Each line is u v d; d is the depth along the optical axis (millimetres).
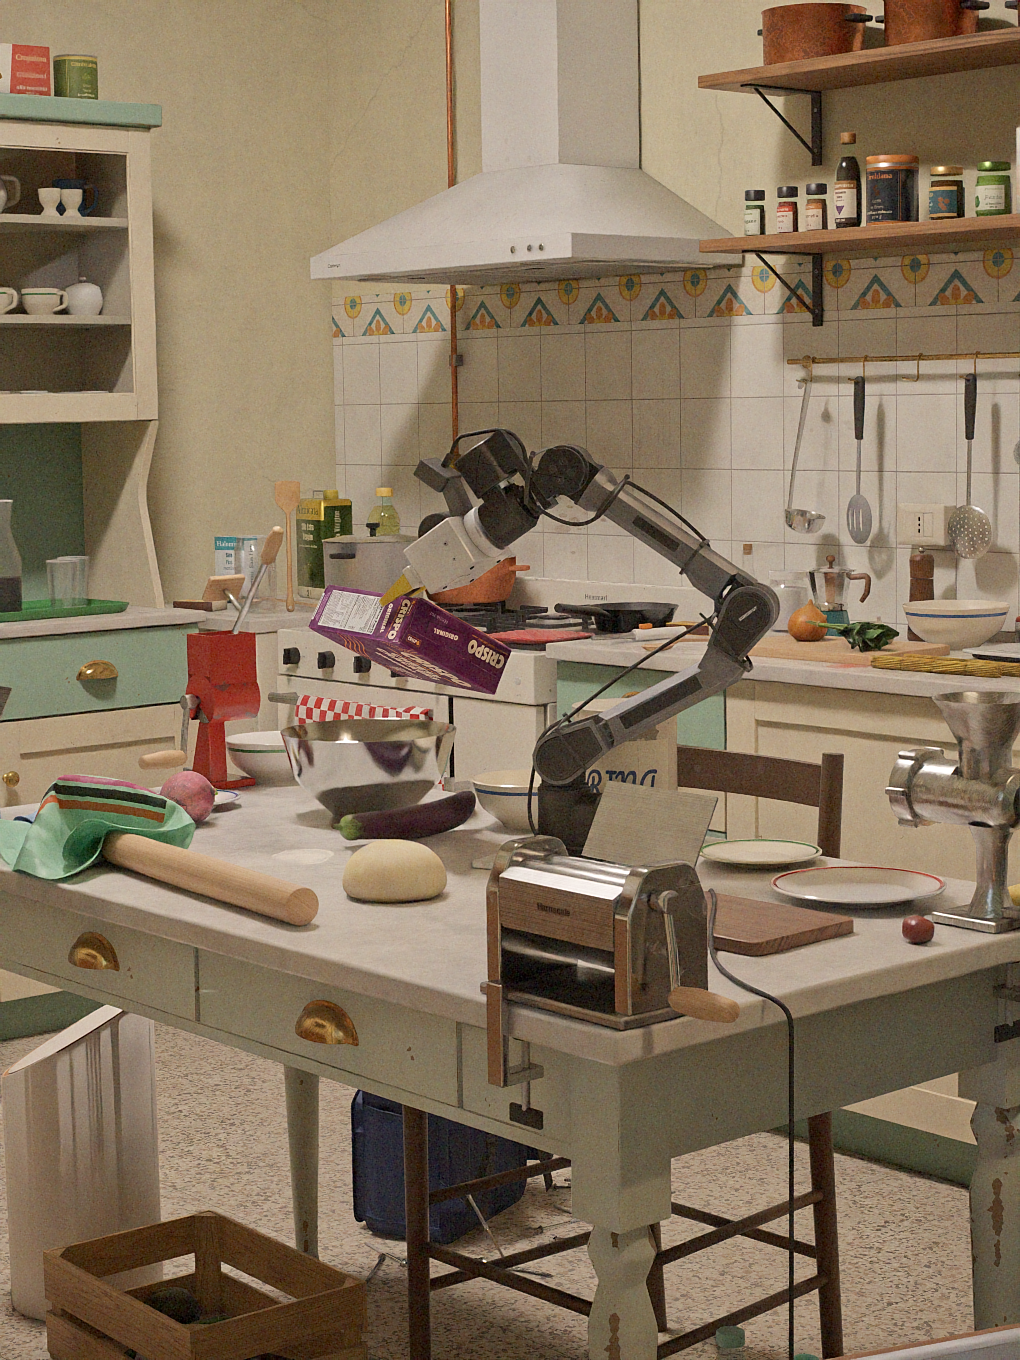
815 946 2440
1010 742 2495
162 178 5742
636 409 5282
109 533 5573
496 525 2860
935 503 4674
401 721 3384
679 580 5226
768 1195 4092
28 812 3341
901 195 4484
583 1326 3519
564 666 4694
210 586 3485
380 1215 3899
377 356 5961
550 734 2859
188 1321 3454
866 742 4134
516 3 5112
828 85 4708
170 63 5732
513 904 2231
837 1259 3221
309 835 3127
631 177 5128
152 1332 3176
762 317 4976
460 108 5658
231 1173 4257
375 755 3163
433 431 5820
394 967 2379
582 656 4615
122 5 5635
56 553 5613
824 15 4542
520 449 2884
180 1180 4222
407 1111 3174
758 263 4984
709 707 4403
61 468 5605
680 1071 2271
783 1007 2217
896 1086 2482
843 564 4866
